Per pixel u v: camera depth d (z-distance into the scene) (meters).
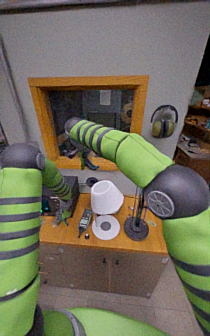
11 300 0.250
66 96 1.795
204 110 2.262
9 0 0.624
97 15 0.623
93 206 0.704
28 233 0.285
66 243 0.793
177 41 0.642
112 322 0.415
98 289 1.163
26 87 0.810
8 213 0.275
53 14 0.636
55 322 0.346
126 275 0.970
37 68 0.754
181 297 1.224
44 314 0.366
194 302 0.199
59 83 0.770
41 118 0.884
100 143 0.306
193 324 1.081
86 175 1.106
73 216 0.965
